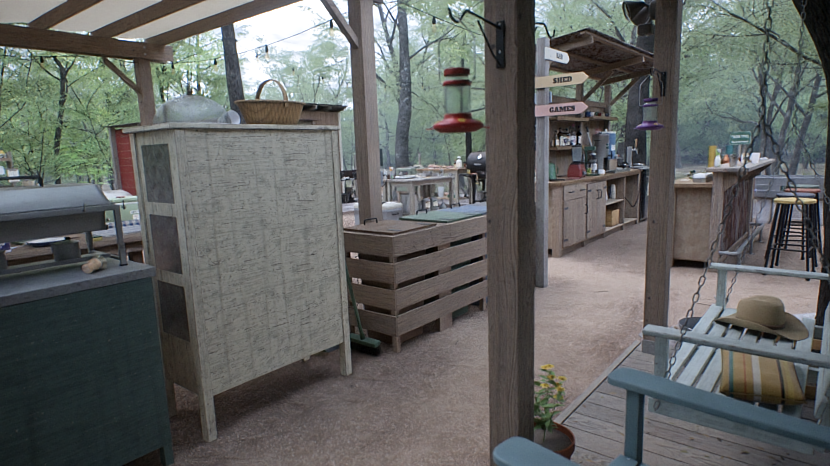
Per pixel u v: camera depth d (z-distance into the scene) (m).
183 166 2.283
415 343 3.673
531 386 1.841
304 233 2.843
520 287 1.716
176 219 2.368
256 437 2.520
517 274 1.700
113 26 5.792
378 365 3.318
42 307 1.893
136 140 2.500
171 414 2.742
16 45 5.422
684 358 2.132
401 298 3.472
